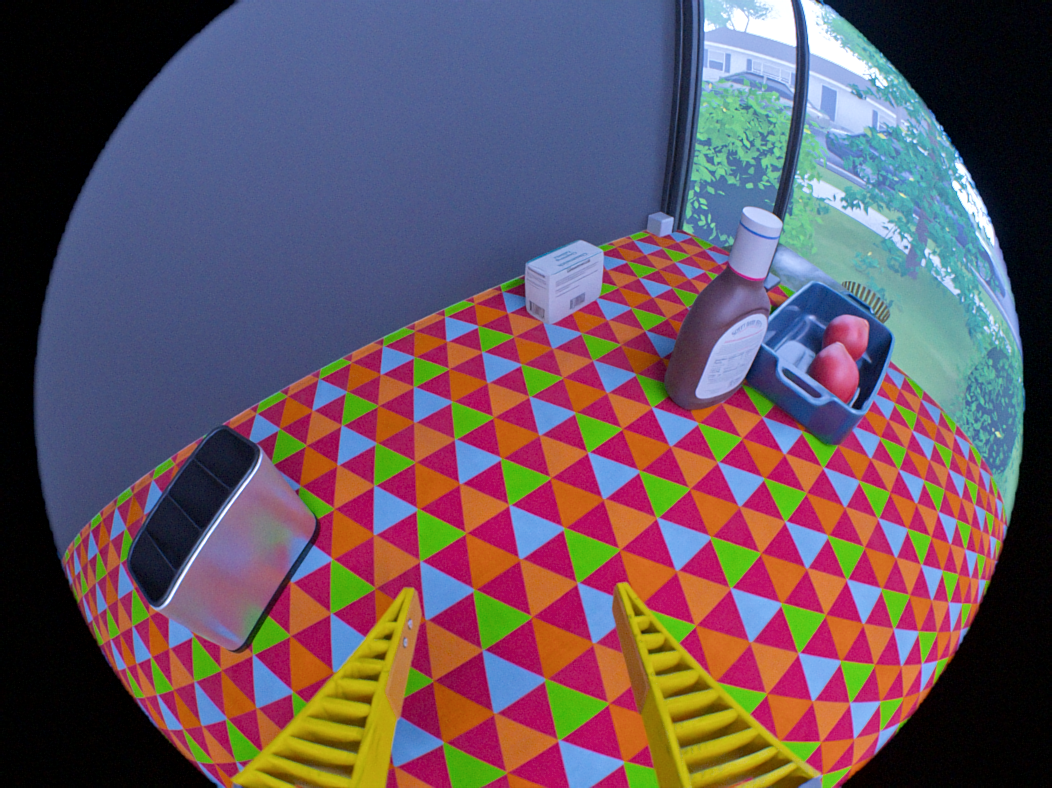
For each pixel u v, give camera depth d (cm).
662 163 71.5
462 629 32.7
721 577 34.7
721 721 8.6
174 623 29.0
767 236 32.0
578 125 55.6
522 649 31.5
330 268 47.4
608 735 25.9
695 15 45.5
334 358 55.5
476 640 32.0
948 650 19.1
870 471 40.8
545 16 39.7
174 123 22.6
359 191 43.6
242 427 48.1
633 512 40.0
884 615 28.3
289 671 28.5
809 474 41.5
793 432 45.6
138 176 23.0
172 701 21.6
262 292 43.0
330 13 25.7
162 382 38.8
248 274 40.5
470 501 41.3
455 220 54.6
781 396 46.2
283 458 44.8
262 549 30.7
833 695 24.2
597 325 59.4
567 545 38.0
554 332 58.5
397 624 13.1
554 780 23.3
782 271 158.5
